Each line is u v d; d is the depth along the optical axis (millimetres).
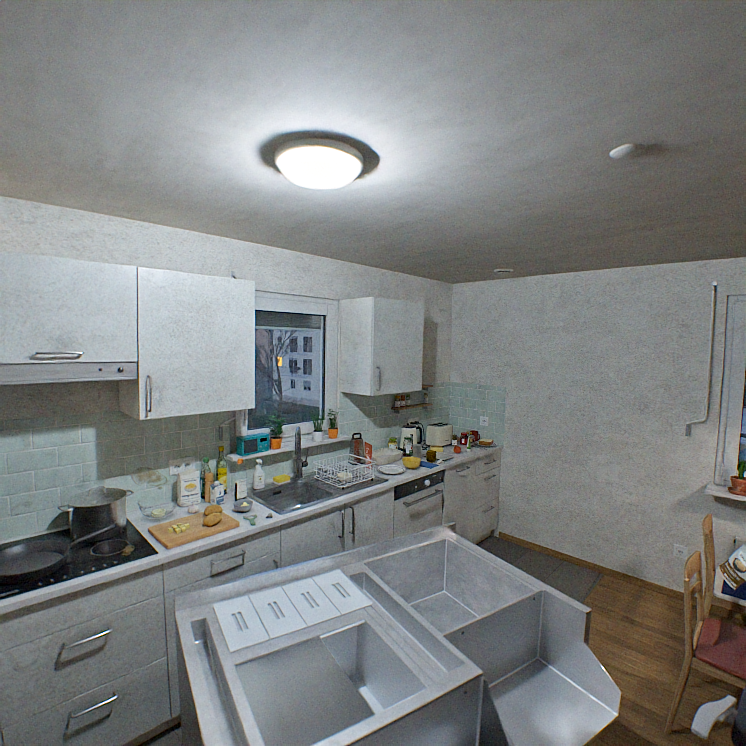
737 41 765
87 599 1541
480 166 1429
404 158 1383
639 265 3010
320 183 1414
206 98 1039
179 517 2127
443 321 4122
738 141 1156
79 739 1527
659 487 2985
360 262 3197
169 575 1766
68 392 1957
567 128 1151
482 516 3706
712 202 1664
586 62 868
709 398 2758
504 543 3802
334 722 1079
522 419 3730
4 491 1791
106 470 2091
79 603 1522
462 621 1949
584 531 3372
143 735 1761
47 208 1848
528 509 3712
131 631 1661
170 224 2201
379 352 2988
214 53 868
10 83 944
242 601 1592
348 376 3129
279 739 1022
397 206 1877
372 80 963
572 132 1172
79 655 1525
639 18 733
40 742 1432
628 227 2079
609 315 3194
